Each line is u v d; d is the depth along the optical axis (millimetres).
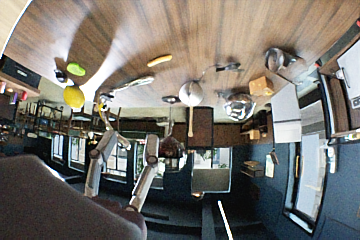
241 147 4653
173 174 4757
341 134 638
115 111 3752
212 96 373
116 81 288
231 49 177
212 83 294
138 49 184
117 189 4865
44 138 5991
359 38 263
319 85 1286
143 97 398
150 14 121
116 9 106
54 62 174
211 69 238
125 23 130
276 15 100
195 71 249
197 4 108
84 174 5162
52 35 111
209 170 4703
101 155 119
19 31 64
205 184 4622
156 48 184
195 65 228
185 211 3928
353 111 693
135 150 5174
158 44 175
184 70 247
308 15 79
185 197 4540
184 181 4664
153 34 154
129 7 107
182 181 4672
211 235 2166
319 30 90
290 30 113
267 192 2761
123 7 105
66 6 78
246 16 114
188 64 226
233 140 4735
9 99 662
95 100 333
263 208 2762
